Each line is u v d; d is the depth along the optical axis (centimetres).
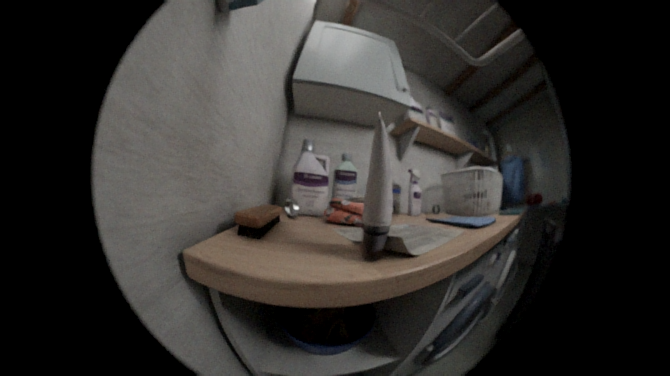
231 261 11.0
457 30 42.7
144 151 5.1
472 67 66.6
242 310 16.9
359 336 29.0
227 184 23.8
